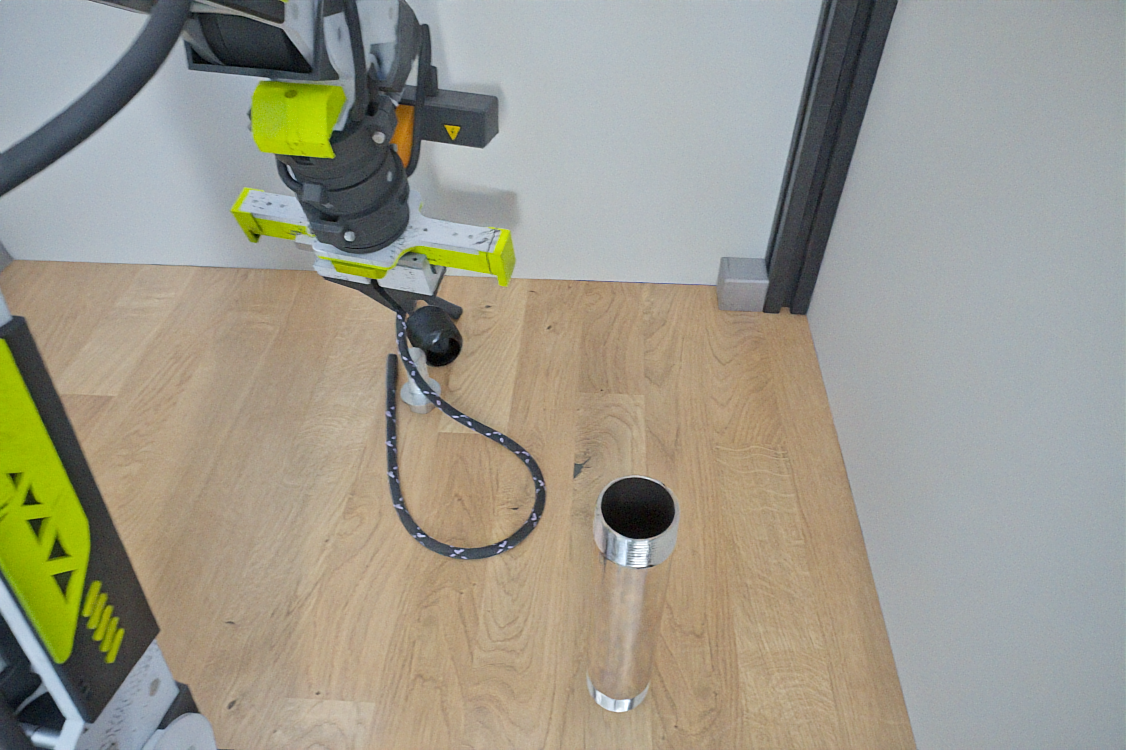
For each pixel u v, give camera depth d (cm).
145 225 72.3
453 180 67.1
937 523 42.2
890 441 49.4
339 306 71.2
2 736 20.0
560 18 57.0
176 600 50.0
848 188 60.0
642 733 44.2
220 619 49.1
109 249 74.5
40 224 72.9
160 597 50.2
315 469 57.7
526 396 63.1
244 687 46.0
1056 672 31.0
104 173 68.5
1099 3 30.1
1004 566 35.2
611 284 73.7
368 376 64.7
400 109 49.7
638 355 66.7
